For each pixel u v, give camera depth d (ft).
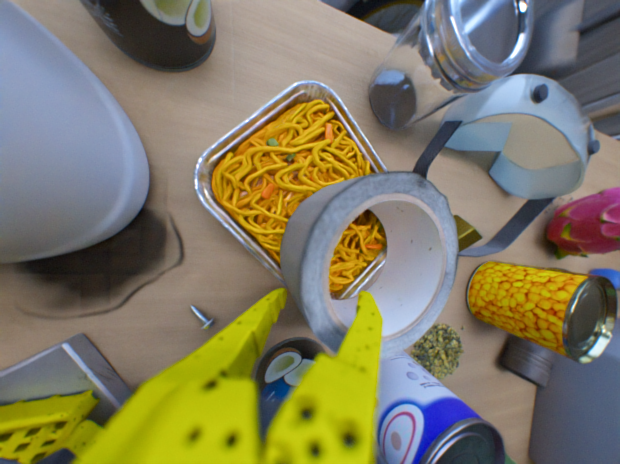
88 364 0.433
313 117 0.468
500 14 0.396
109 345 0.475
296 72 0.554
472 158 0.783
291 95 0.440
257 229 0.410
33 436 0.364
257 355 0.299
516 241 0.908
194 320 0.527
